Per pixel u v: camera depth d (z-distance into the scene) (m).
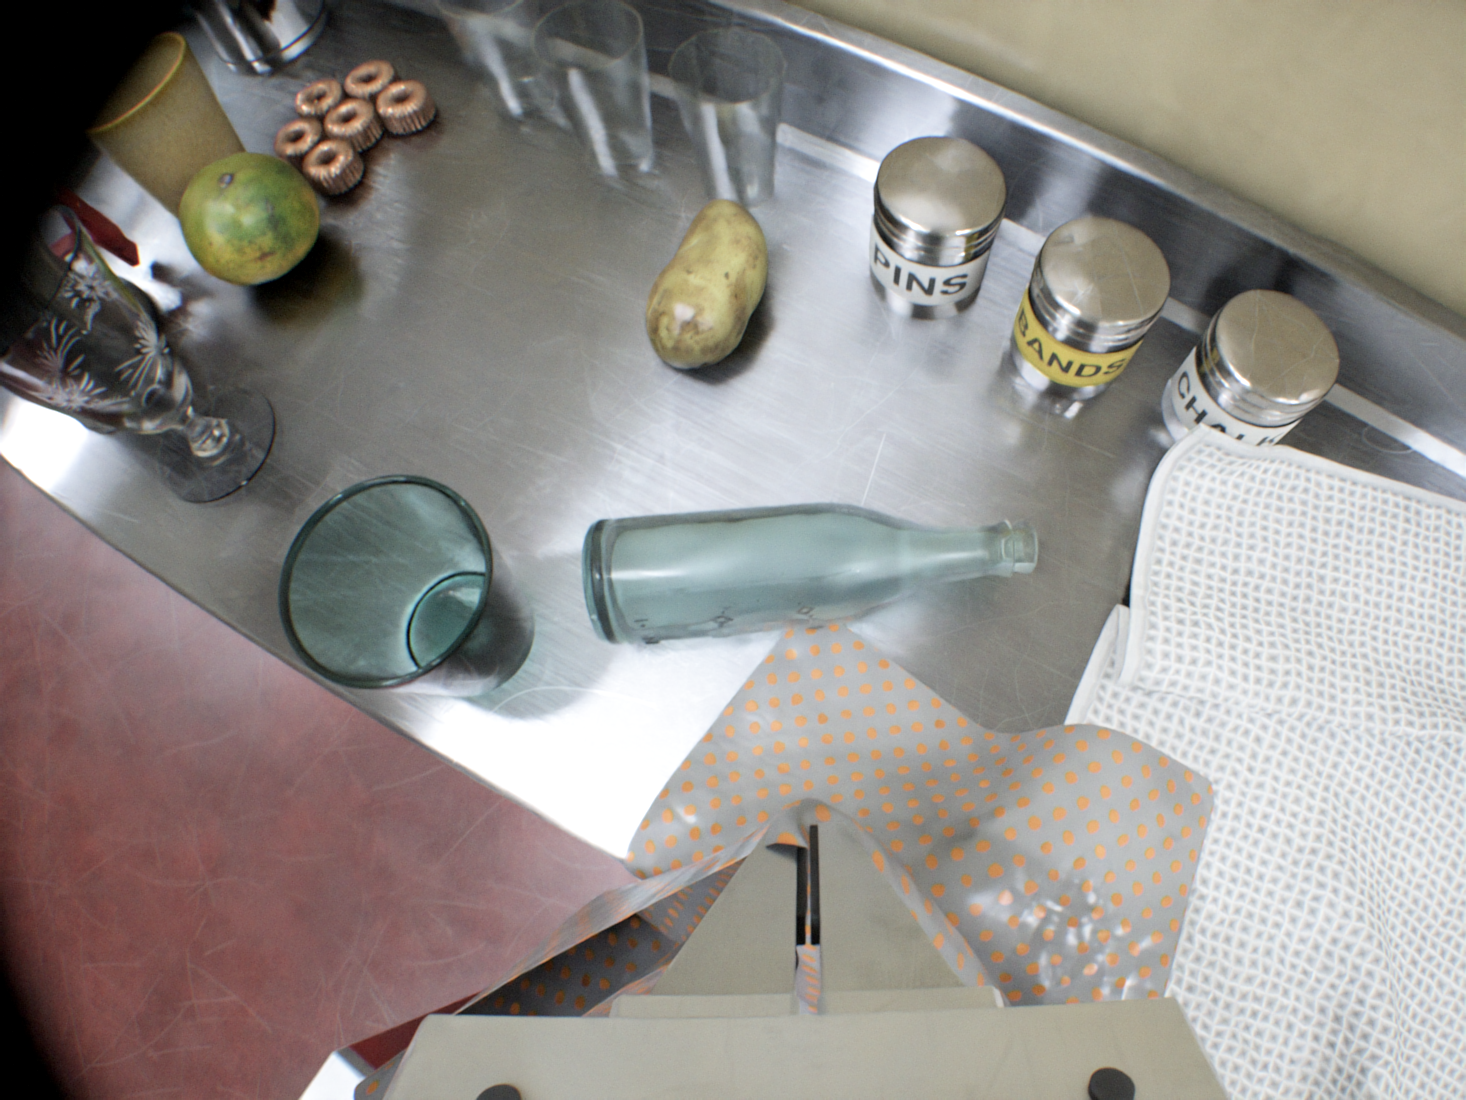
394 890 1.155
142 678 1.206
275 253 0.419
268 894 1.140
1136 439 0.453
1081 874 0.337
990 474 0.442
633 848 0.377
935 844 0.340
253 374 0.434
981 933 0.326
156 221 0.459
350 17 0.510
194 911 1.124
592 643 0.406
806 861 0.197
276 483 0.418
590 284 0.459
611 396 0.441
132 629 1.225
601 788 0.389
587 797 0.388
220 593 0.401
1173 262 0.444
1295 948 0.383
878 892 0.165
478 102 0.491
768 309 0.460
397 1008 1.114
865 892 0.165
